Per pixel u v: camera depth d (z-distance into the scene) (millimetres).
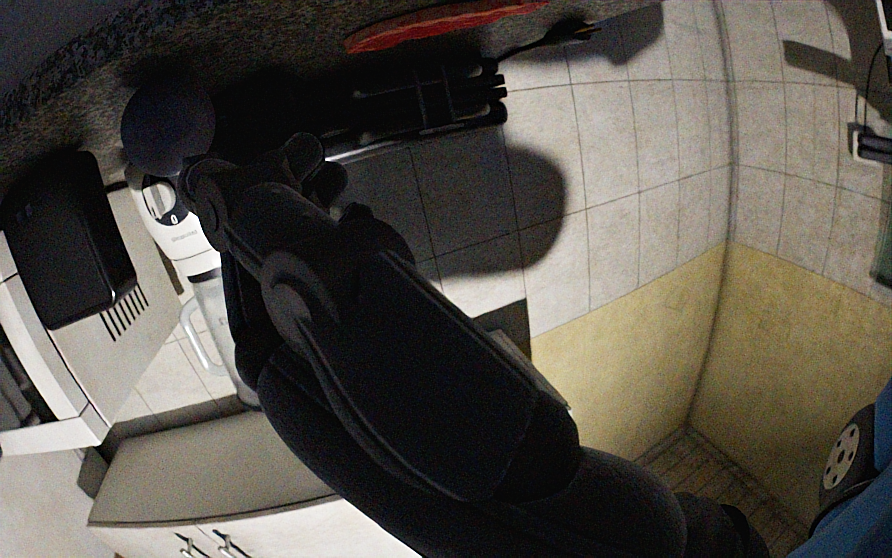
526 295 821
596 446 1182
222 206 64
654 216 876
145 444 602
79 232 165
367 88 274
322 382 55
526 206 745
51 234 157
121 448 584
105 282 181
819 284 670
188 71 155
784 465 799
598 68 687
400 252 66
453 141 655
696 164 875
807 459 683
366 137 299
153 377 616
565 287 851
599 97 711
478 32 268
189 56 135
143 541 392
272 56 194
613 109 731
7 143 82
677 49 730
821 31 401
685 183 881
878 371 420
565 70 668
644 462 1361
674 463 1290
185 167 76
